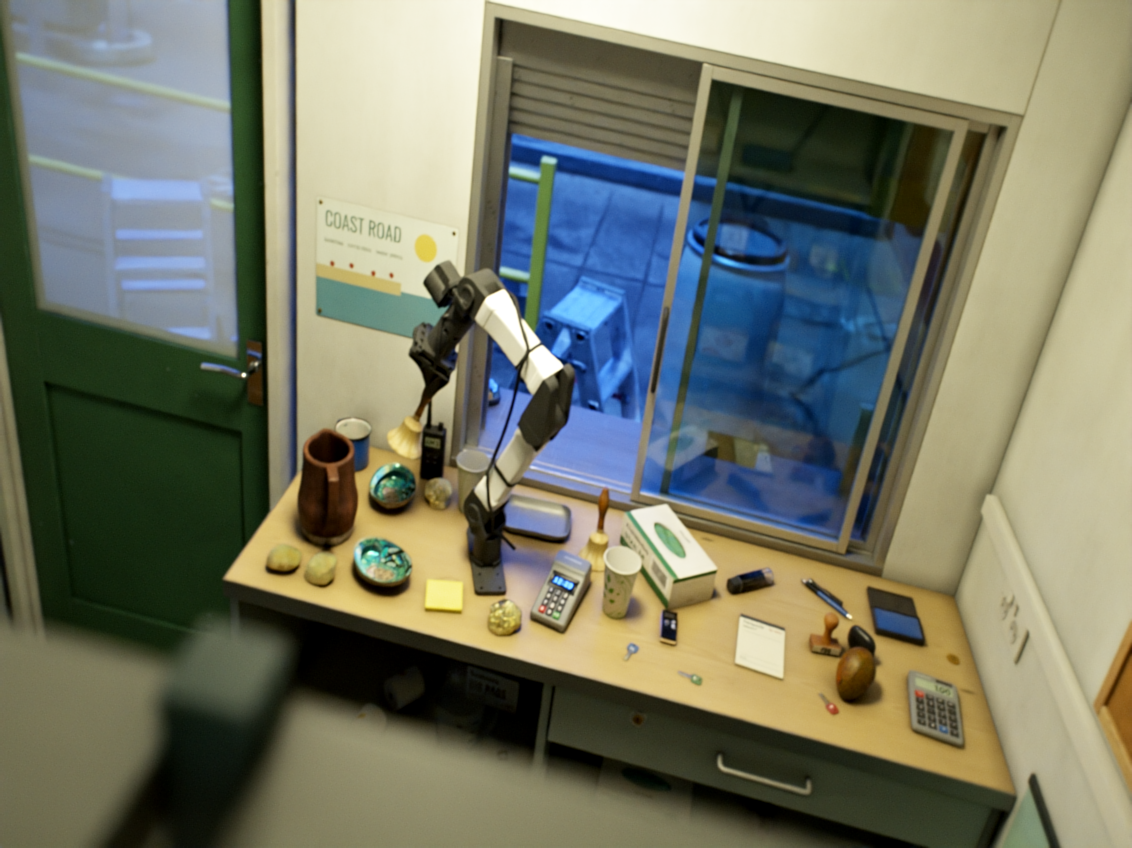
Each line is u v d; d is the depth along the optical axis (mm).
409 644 1822
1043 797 1624
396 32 1897
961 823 1778
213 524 2546
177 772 278
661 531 2077
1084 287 1785
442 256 2067
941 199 1853
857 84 1793
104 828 256
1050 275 1867
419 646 1819
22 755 269
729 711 1768
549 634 1858
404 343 2169
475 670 2287
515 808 281
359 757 287
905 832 1810
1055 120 1757
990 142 1830
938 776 1730
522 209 6914
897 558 2170
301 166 2043
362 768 283
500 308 1760
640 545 2051
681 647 1889
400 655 2408
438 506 2124
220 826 284
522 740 2250
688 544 2047
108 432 2484
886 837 2195
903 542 2151
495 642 1815
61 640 305
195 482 2501
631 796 291
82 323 2348
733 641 1929
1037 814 1630
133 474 2525
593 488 2261
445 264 1827
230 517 2527
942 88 1768
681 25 1801
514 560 2026
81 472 2552
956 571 2157
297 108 1993
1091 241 1788
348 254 2103
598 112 2009
